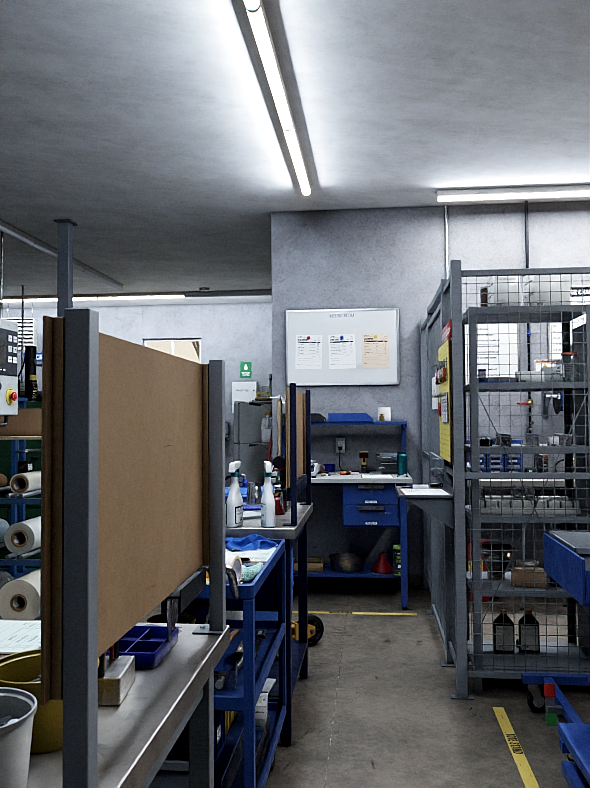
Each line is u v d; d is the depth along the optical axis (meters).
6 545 4.109
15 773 0.858
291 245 5.981
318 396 5.911
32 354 6.623
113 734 1.045
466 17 3.093
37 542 4.139
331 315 5.904
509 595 3.564
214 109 4.003
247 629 2.098
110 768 0.943
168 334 10.892
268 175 5.102
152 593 1.192
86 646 0.810
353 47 3.340
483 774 2.747
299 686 3.663
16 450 5.775
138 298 9.866
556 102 3.939
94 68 3.522
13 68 3.515
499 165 4.927
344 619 4.872
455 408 3.533
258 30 3.051
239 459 7.830
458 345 3.543
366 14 3.066
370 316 5.871
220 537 1.546
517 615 4.938
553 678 3.304
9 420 4.148
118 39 3.254
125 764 0.954
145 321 10.937
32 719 0.893
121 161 4.803
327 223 5.956
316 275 5.950
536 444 3.695
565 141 4.502
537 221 5.781
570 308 3.586
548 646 3.890
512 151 4.668
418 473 5.804
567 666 3.577
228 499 3.016
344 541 5.845
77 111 4.015
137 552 1.119
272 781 2.706
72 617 0.813
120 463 1.047
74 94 3.804
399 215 5.897
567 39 3.278
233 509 3.004
